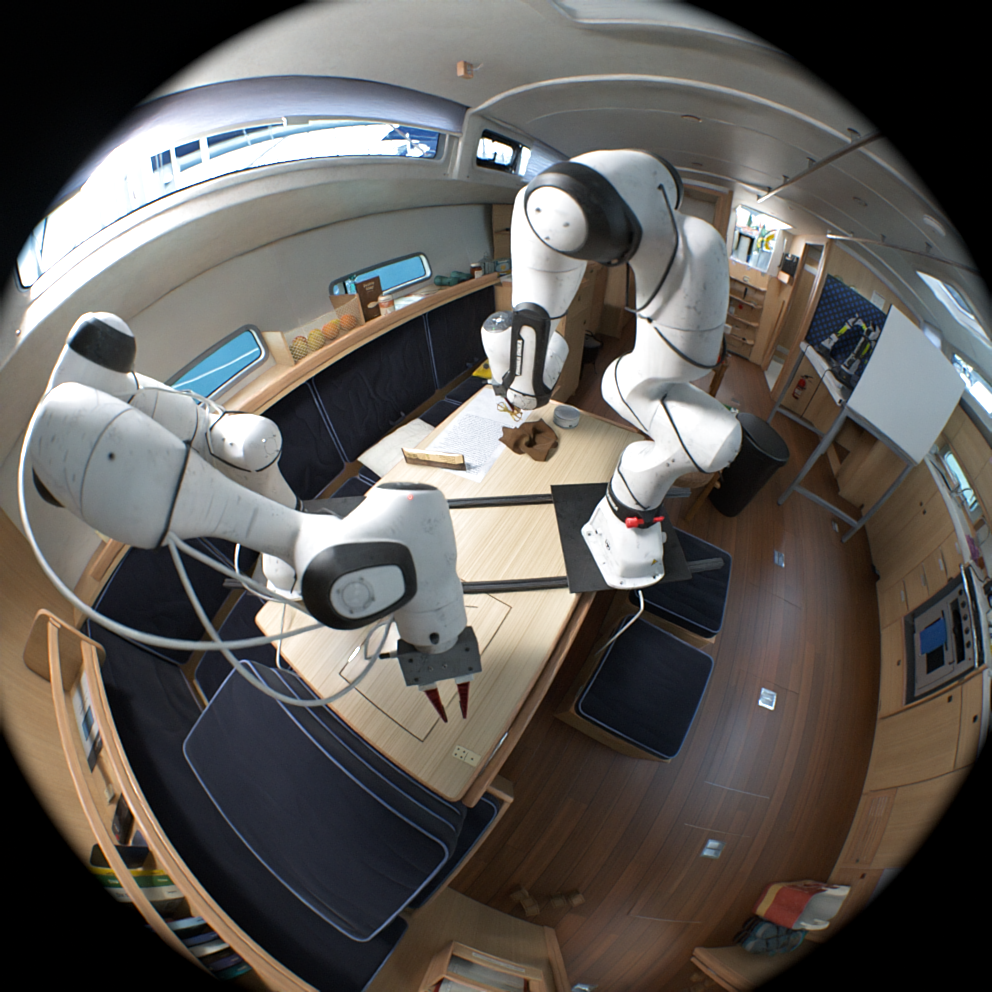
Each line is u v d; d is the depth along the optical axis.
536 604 0.639
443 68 0.275
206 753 0.377
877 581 1.176
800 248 1.673
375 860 0.308
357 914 0.219
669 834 0.712
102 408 0.107
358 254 1.144
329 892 0.242
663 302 0.252
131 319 0.433
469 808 0.591
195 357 0.730
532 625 0.612
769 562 1.425
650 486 0.514
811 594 1.261
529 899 0.568
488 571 0.690
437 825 0.399
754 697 1.008
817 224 0.942
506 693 0.531
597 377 2.594
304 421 1.011
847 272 1.086
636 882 0.591
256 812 0.323
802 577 1.336
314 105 0.240
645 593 0.950
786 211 1.128
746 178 0.877
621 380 0.435
